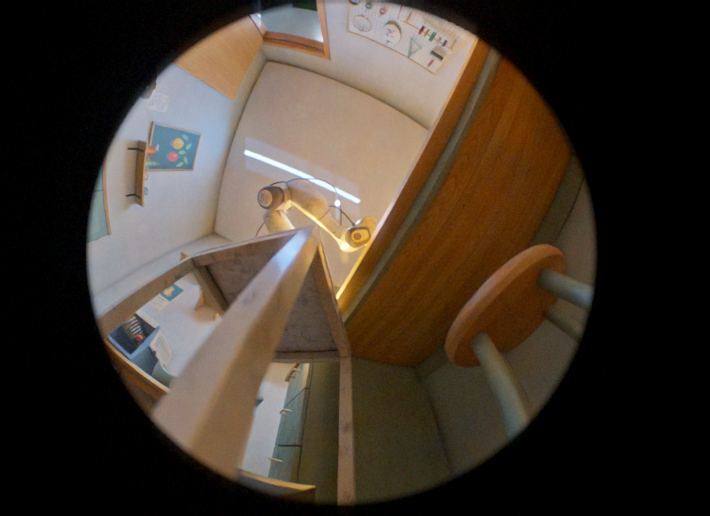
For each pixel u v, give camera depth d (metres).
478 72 0.218
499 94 0.235
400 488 0.202
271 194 0.557
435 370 0.604
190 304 1.158
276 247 0.307
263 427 0.691
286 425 0.424
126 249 0.840
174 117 0.797
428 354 0.674
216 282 0.388
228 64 0.811
